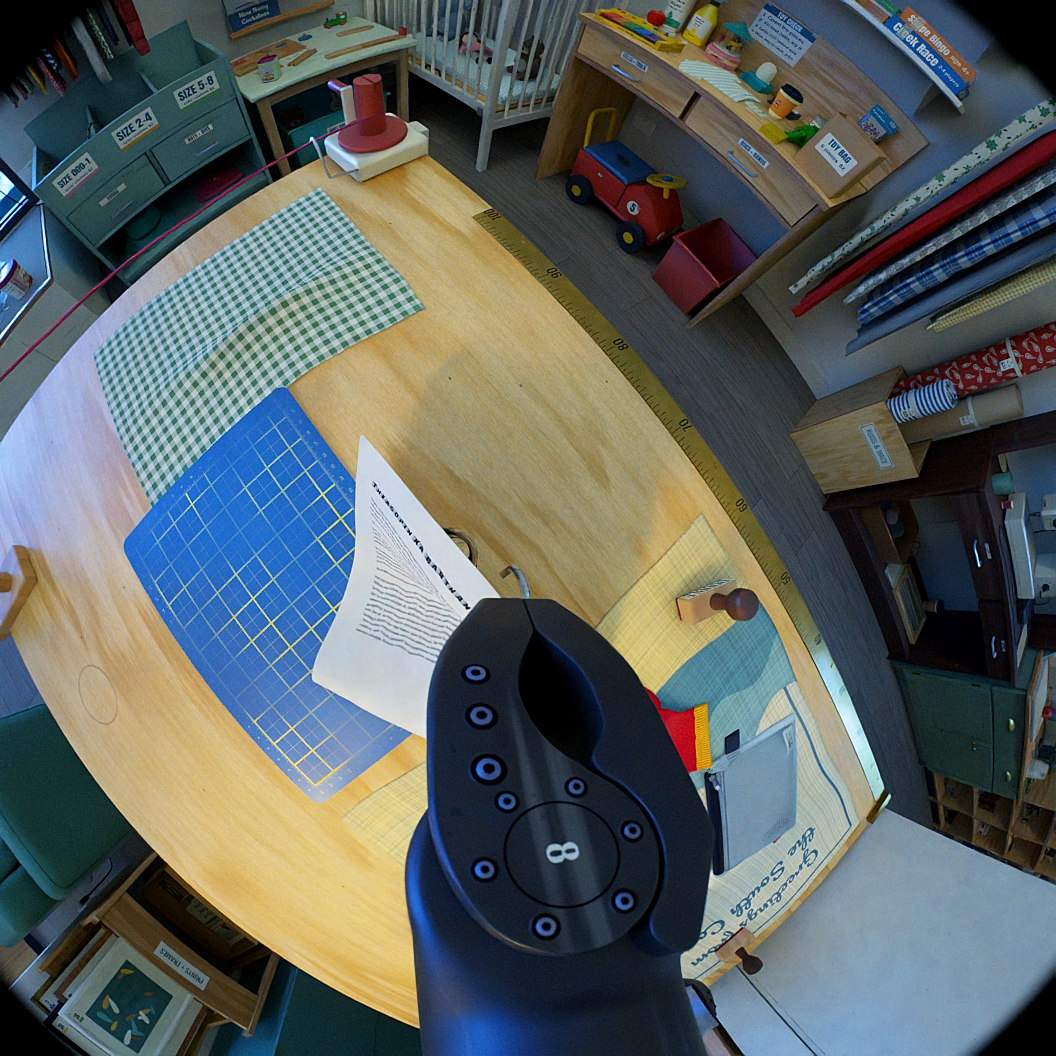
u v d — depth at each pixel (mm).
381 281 311
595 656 120
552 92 1037
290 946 251
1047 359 464
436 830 65
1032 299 465
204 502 273
